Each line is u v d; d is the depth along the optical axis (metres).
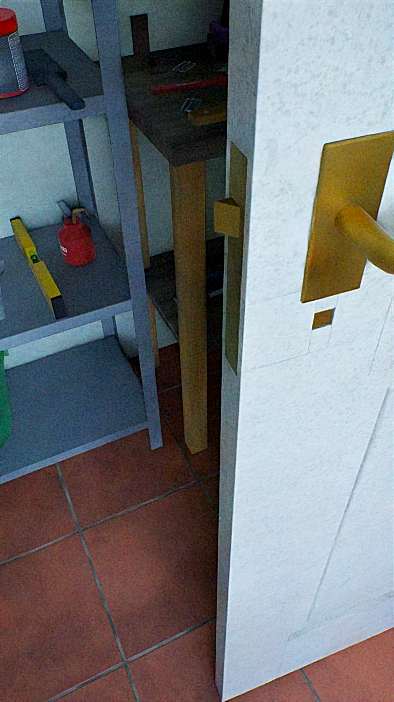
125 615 1.141
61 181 1.196
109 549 1.239
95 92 0.797
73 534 1.265
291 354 0.384
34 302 1.061
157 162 1.266
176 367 1.619
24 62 0.783
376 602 0.940
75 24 1.012
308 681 1.054
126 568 1.209
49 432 1.316
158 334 1.633
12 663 1.081
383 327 0.401
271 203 0.290
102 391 1.402
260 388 0.398
